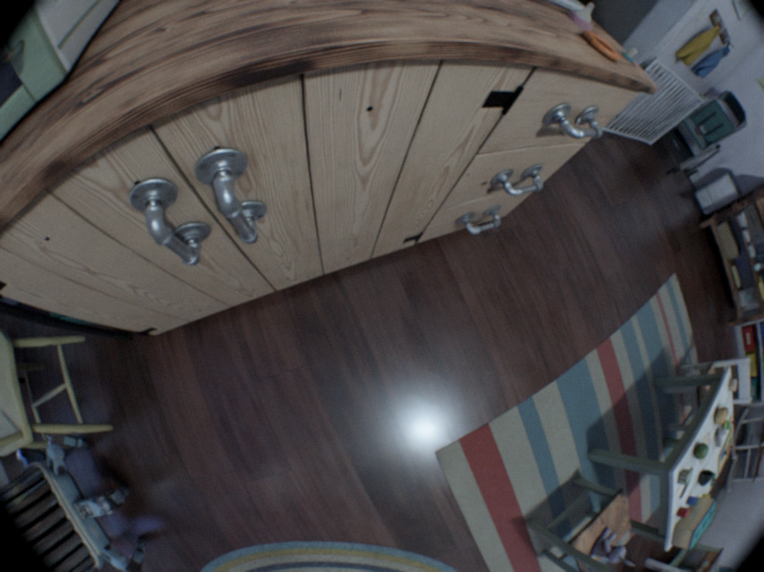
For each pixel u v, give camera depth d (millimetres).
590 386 1029
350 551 712
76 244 240
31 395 448
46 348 635
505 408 950
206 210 353
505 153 545
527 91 355
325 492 773
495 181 666
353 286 974
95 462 581
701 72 831
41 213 158
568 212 1248
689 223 1590
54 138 119
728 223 1488
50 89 113
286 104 252
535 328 1052
